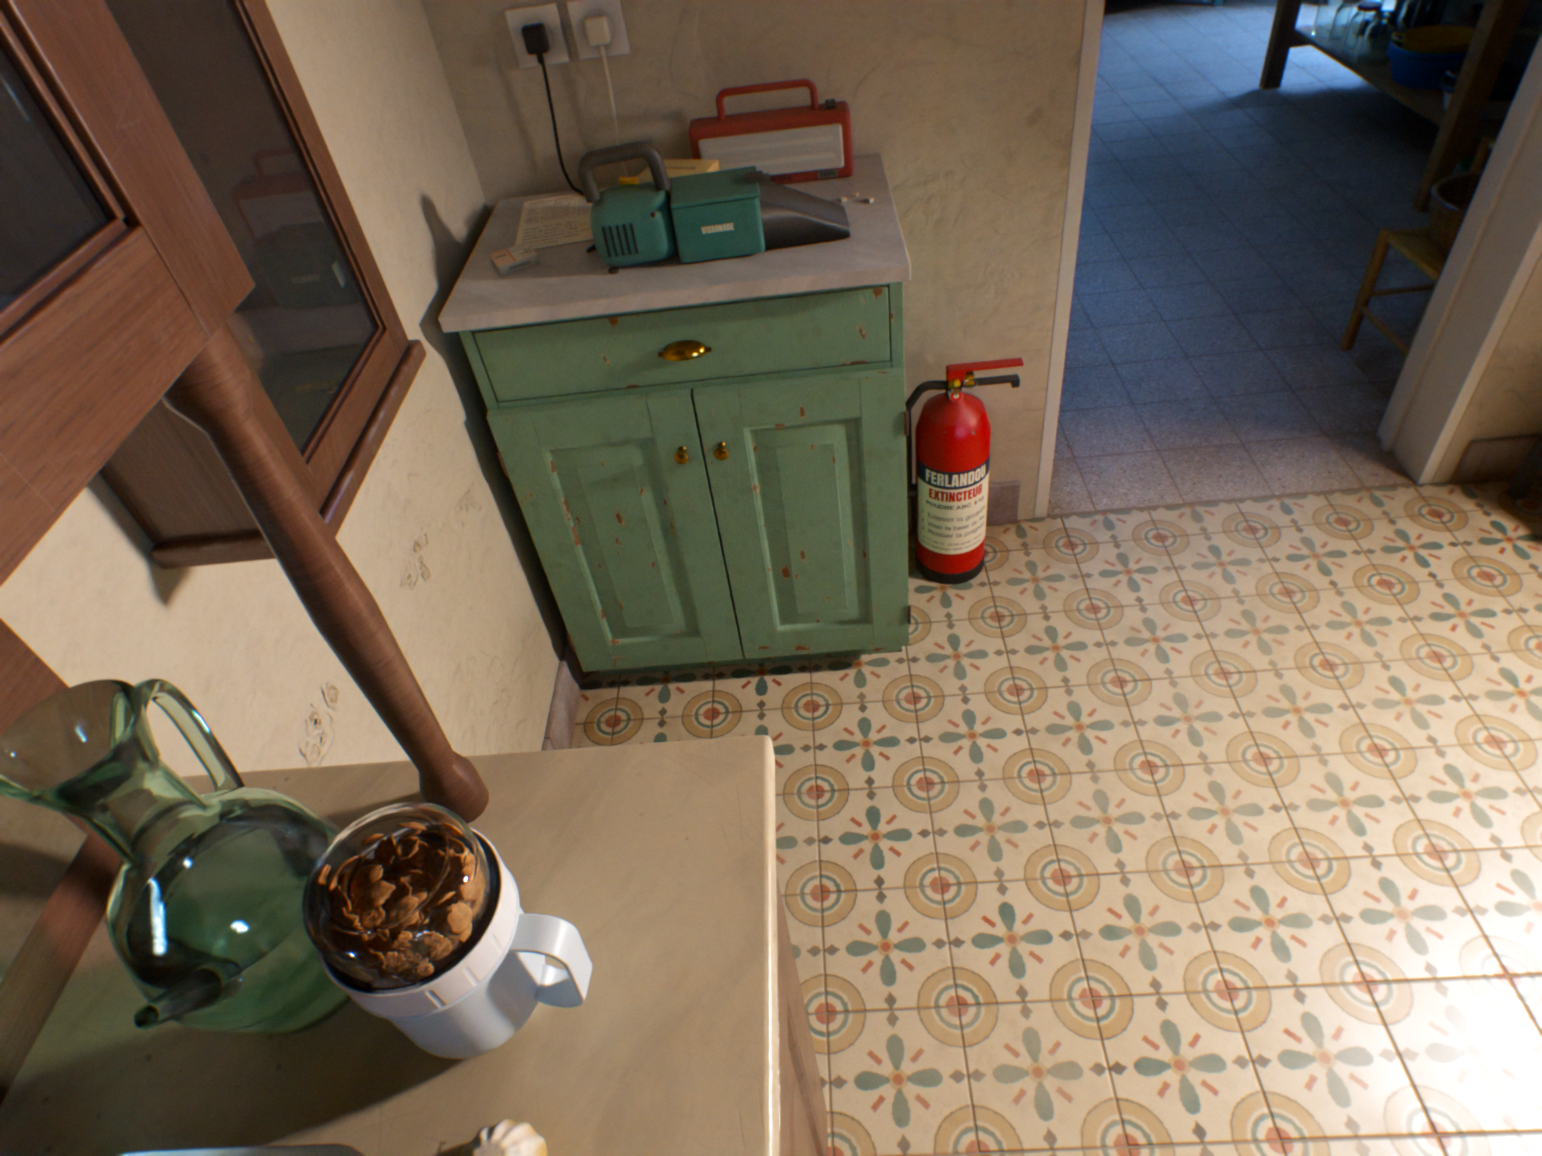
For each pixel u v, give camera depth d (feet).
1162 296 9.330
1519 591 6.105
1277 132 11.943
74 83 1.077
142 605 2.504
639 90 5.053
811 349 4.618
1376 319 7.816
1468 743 5.354
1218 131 12.187
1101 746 5.643
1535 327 6.038
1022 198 5.463
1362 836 5.028
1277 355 8.363
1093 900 4.960
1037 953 4.795
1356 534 6.653
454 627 4.536
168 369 1.192
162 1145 1.731
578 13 4.760
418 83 4.636
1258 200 10.617
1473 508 6.699
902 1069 4.475
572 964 1.663
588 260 4.629
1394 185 10.494
